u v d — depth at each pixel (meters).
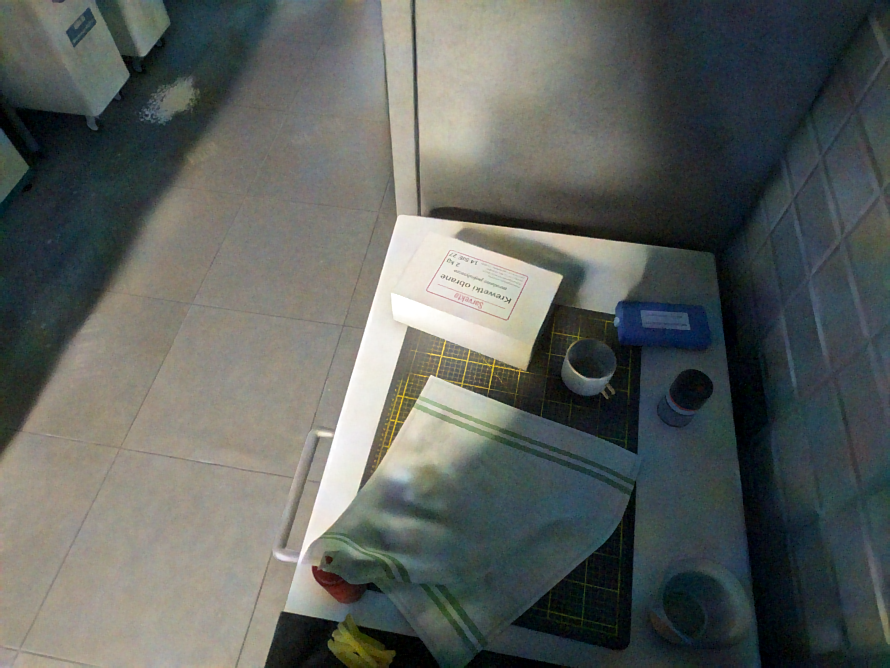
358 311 2.246
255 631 1.643
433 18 1.063
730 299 1.400
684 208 1.321
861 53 0.992
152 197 2.588
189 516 1.820
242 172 2.675
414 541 0.894
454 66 1.133
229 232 2.472
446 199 1.423
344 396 2.047
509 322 1.055
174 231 2.476
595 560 0.917
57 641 1.631
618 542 0.932
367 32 3.305
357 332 2.193
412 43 1.114
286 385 2.071
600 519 0.947
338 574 0.735
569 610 0.878
